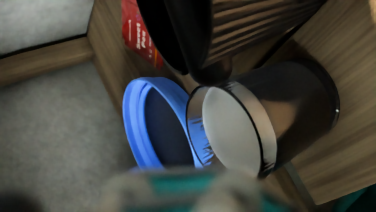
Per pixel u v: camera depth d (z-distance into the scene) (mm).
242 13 172
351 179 272
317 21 255
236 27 176
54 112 603
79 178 568
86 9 597
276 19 205
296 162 320
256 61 324
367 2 215
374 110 237
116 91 605
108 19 543
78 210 543
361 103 245
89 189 567
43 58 596
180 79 423
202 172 63
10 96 583
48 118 594
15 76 569
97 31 596
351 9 227
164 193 61
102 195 62
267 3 186
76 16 599
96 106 641
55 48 614
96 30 598
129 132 533
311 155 302
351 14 228
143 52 468
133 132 538
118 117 648
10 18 507
